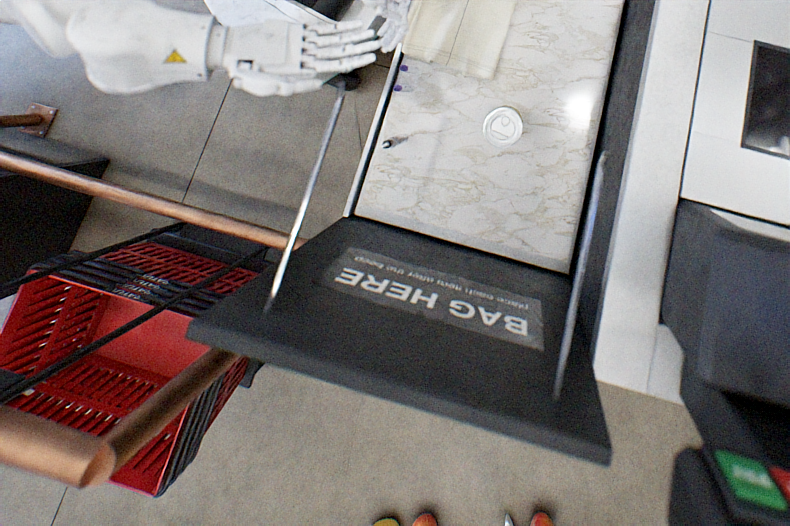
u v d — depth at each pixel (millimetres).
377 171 855
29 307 981
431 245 799
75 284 1065
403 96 889
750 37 663
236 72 464
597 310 600
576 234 830
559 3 935
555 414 452
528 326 608
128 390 1059
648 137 628
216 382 972
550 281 777
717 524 290
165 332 1139
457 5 917
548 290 739
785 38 663
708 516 298
